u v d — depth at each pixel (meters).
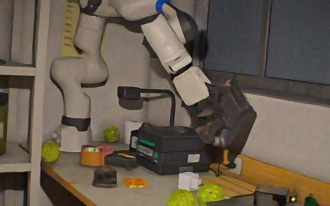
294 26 1.722
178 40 1.475
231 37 2.063
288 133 1.585
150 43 1.473
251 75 1.947
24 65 1.750
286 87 1.741
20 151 1.866
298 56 1.704
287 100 1.597
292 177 1.524
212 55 2.175
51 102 2.140
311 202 1.347
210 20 2.192
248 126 1.755
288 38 1.747
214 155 1.873
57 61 1.926
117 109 2.315
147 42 1.511
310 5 1.658
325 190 1.409
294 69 1.720
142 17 1.701
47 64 2.109
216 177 1.715
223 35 2.110
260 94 1.772
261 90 1.841
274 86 1.794
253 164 1.683
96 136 2.274
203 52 2.220
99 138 2.284
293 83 1.712
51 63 2.118
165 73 2.248
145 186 1.562
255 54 1.933
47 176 2.169
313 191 1.448
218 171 1.719
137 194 1.475
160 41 1.448
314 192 1.444
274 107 1.644
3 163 1.659
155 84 2.323
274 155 1.638
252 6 1.952
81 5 1.798
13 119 2.011
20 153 1.833
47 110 2.134
